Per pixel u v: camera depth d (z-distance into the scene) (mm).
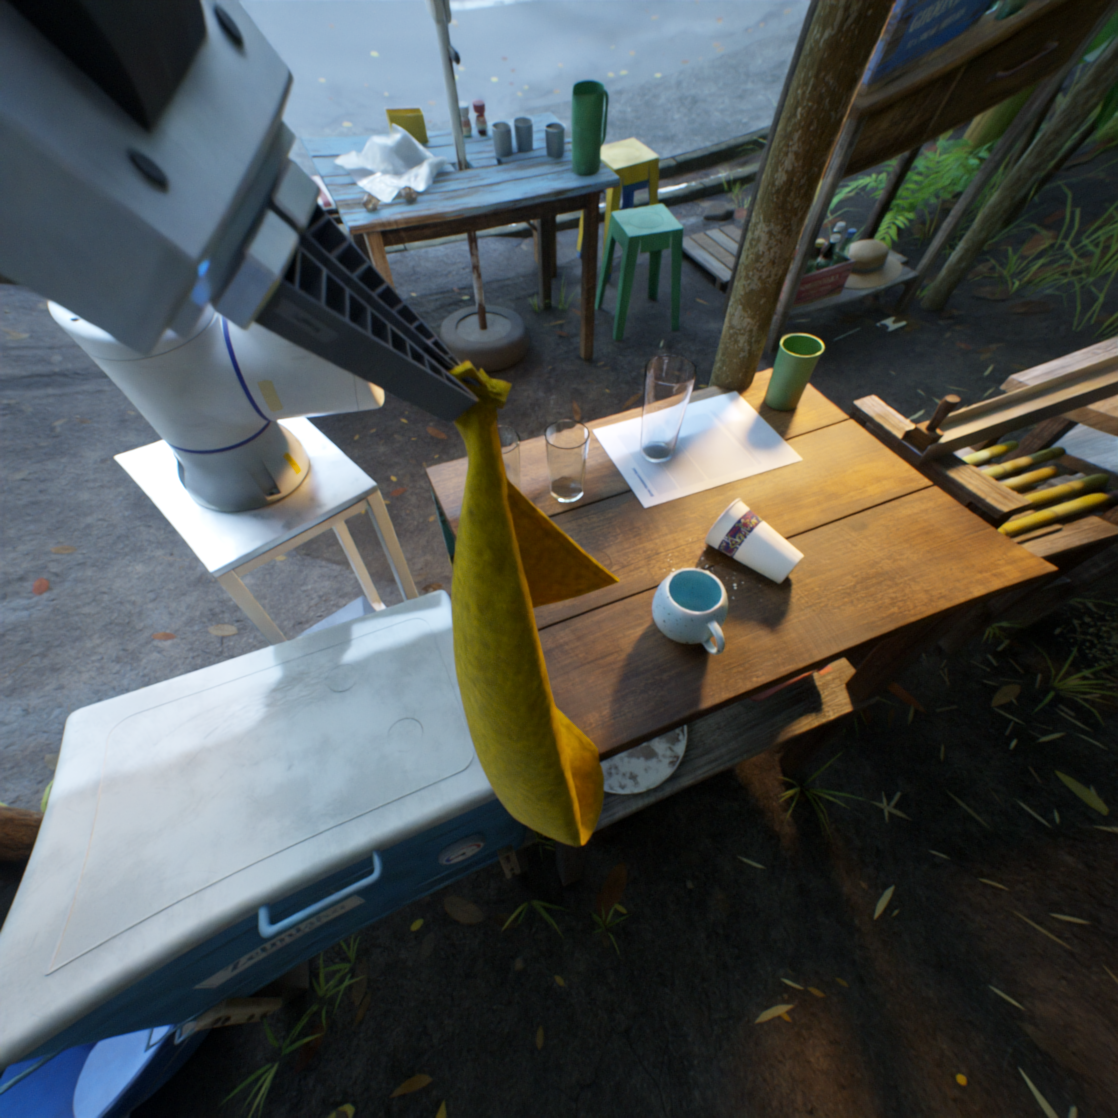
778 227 882
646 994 1280
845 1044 1258
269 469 965
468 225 2125
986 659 1765
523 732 480
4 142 169
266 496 988
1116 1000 1349
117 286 189
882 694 1694
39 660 1794
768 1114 1205
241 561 929
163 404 838
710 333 2873
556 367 2713
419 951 1327
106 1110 1082
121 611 1891
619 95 4600
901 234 3300
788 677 748
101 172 174
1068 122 2530
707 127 4221
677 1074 1221
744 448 997
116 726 921
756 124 4188
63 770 888
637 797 1069
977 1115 1241
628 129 4265
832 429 1026
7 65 172
